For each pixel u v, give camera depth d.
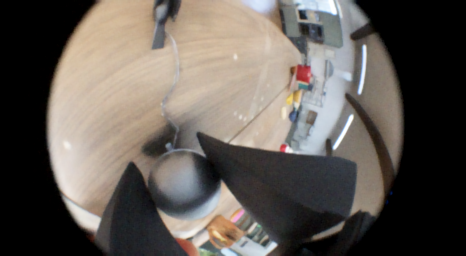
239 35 0.080
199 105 0.078
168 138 0.066
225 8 0.053
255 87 0.136
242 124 0.140
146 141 0.053
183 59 0.055
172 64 0.051
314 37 1.529
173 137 0.069
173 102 0.061
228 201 0.237
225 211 0.271
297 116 3.545
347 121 1.838
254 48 0.105
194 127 0.081
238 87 0.107
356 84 1.197
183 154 0.054
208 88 0.079
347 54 1.103
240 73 0.102
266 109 0.198
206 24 0.052
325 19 0.794
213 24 0.056
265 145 0.296
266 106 0.197
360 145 0.896
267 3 1.129
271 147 0.406
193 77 0.066
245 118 0.141
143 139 0.052
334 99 2.392
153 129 0.056
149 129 0.053
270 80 0.173
